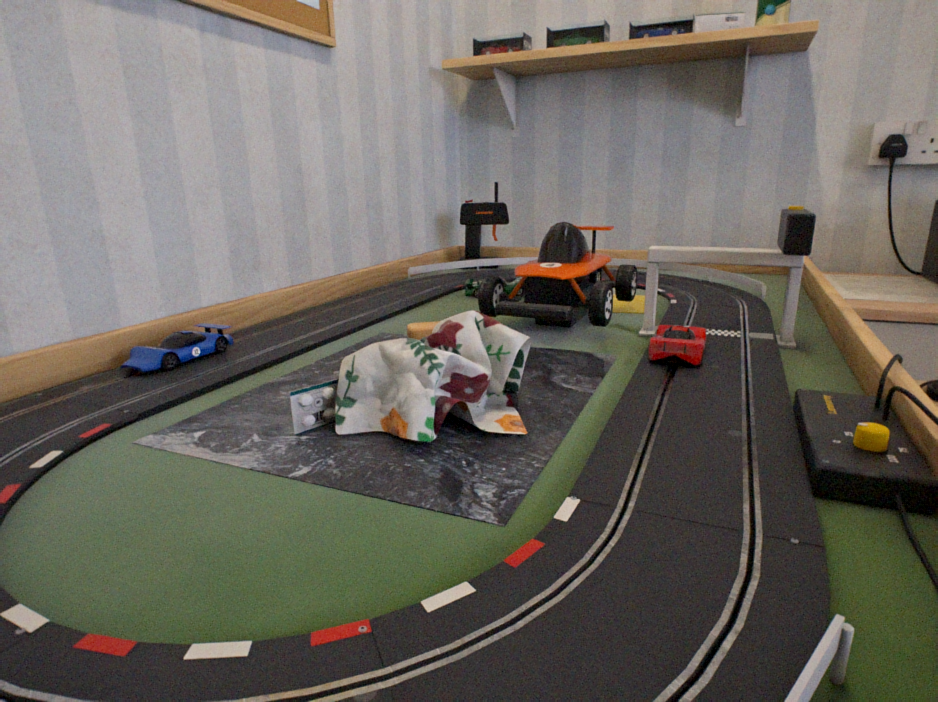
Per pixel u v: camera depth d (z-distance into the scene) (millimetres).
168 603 319
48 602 321
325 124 1113
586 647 273
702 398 577
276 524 391
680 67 1383
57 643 281
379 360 518
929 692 255
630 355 749
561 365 711
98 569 348
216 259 907
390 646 276
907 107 1237
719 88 1363
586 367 701
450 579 334
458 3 1544
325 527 387
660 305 1036
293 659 270
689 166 1433
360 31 1184
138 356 697
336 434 528
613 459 456
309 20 1027
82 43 694
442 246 1615
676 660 265
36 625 293
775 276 1310
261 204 983
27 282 664
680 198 1461
